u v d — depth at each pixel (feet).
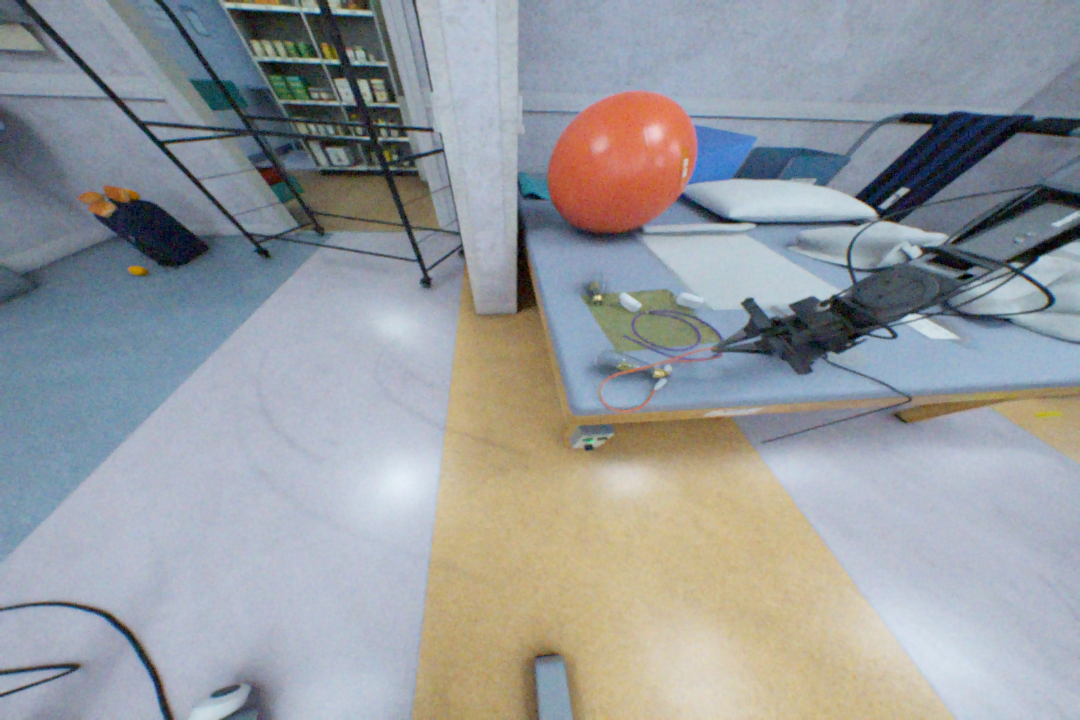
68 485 2.571
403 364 3.787
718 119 5.377
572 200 2.743
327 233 6.921
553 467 2.818
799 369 1.280
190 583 2.101
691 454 2.961
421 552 2.279
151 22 8.788
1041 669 1.901
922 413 3.158
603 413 1.652
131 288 4.931
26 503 2.456
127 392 3.333
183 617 1.969
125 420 3.066
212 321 4.334
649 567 2.249
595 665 1.858
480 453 2.904
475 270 3.806
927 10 4.327
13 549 2.219
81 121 4.705
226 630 1.928
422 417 3.197
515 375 3.700
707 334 2.055
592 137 2.321
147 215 5.011
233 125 11.369
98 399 3.251
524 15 4.065
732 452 2.990
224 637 1.904
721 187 3.965
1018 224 1.127
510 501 2.577
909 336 2.110
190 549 2.251
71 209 5.828
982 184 6.066
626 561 2.273
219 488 2.589
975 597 2.169
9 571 2.122
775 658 1.904
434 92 2.184
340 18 8.148
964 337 2.117
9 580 2.085
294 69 8.978
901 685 1.832
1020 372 1.859
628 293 2.439
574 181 2.574
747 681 1.826
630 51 4.473
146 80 4.320
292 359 3.798
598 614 2.039
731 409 1.835
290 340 4.071
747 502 2.628
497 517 2.479
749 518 2.529
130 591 2.059
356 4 7.489
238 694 1.632
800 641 1.967
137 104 4.575
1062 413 3.493
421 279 5.009
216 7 10.995
